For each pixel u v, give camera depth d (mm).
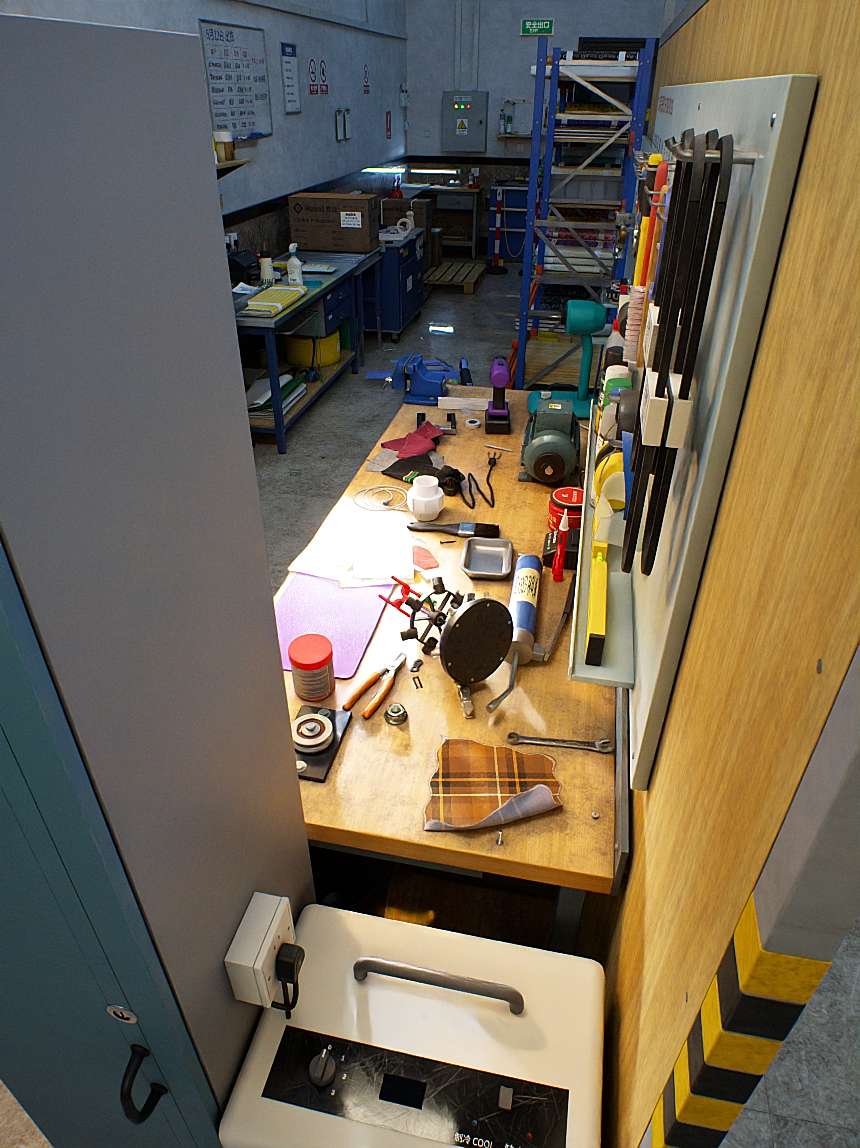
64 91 399
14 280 383
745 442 628
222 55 4354
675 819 730
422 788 1137
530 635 1373
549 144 4826
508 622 1307
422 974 898
